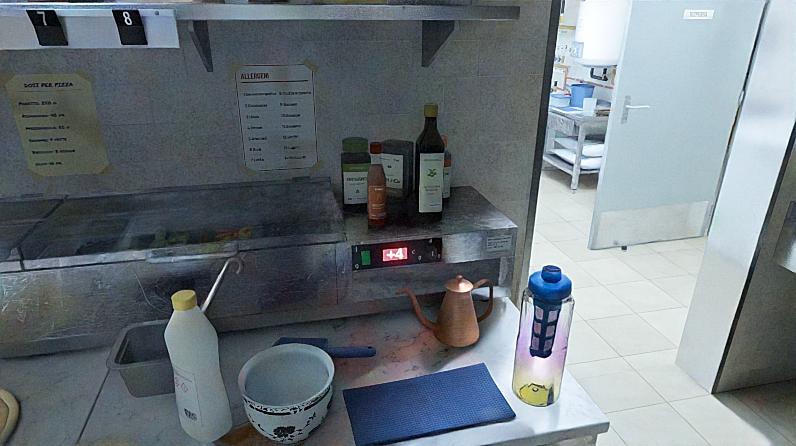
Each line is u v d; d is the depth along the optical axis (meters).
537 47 1.524
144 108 1.346
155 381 1.040
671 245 3.781
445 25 1.236
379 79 1.455
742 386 2.361
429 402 1.041
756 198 2.014
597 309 2.975
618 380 2.409
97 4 0.967
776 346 2.307
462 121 1.560
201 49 1.163
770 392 2.338
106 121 1.338
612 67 4.627
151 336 1.135
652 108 3.359
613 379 2.416
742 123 2.046
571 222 4.176
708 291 2.284
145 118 1.356
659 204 3.684
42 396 1.060
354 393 1.055
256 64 1.364
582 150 4.655
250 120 1.415
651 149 3.482
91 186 1.391
